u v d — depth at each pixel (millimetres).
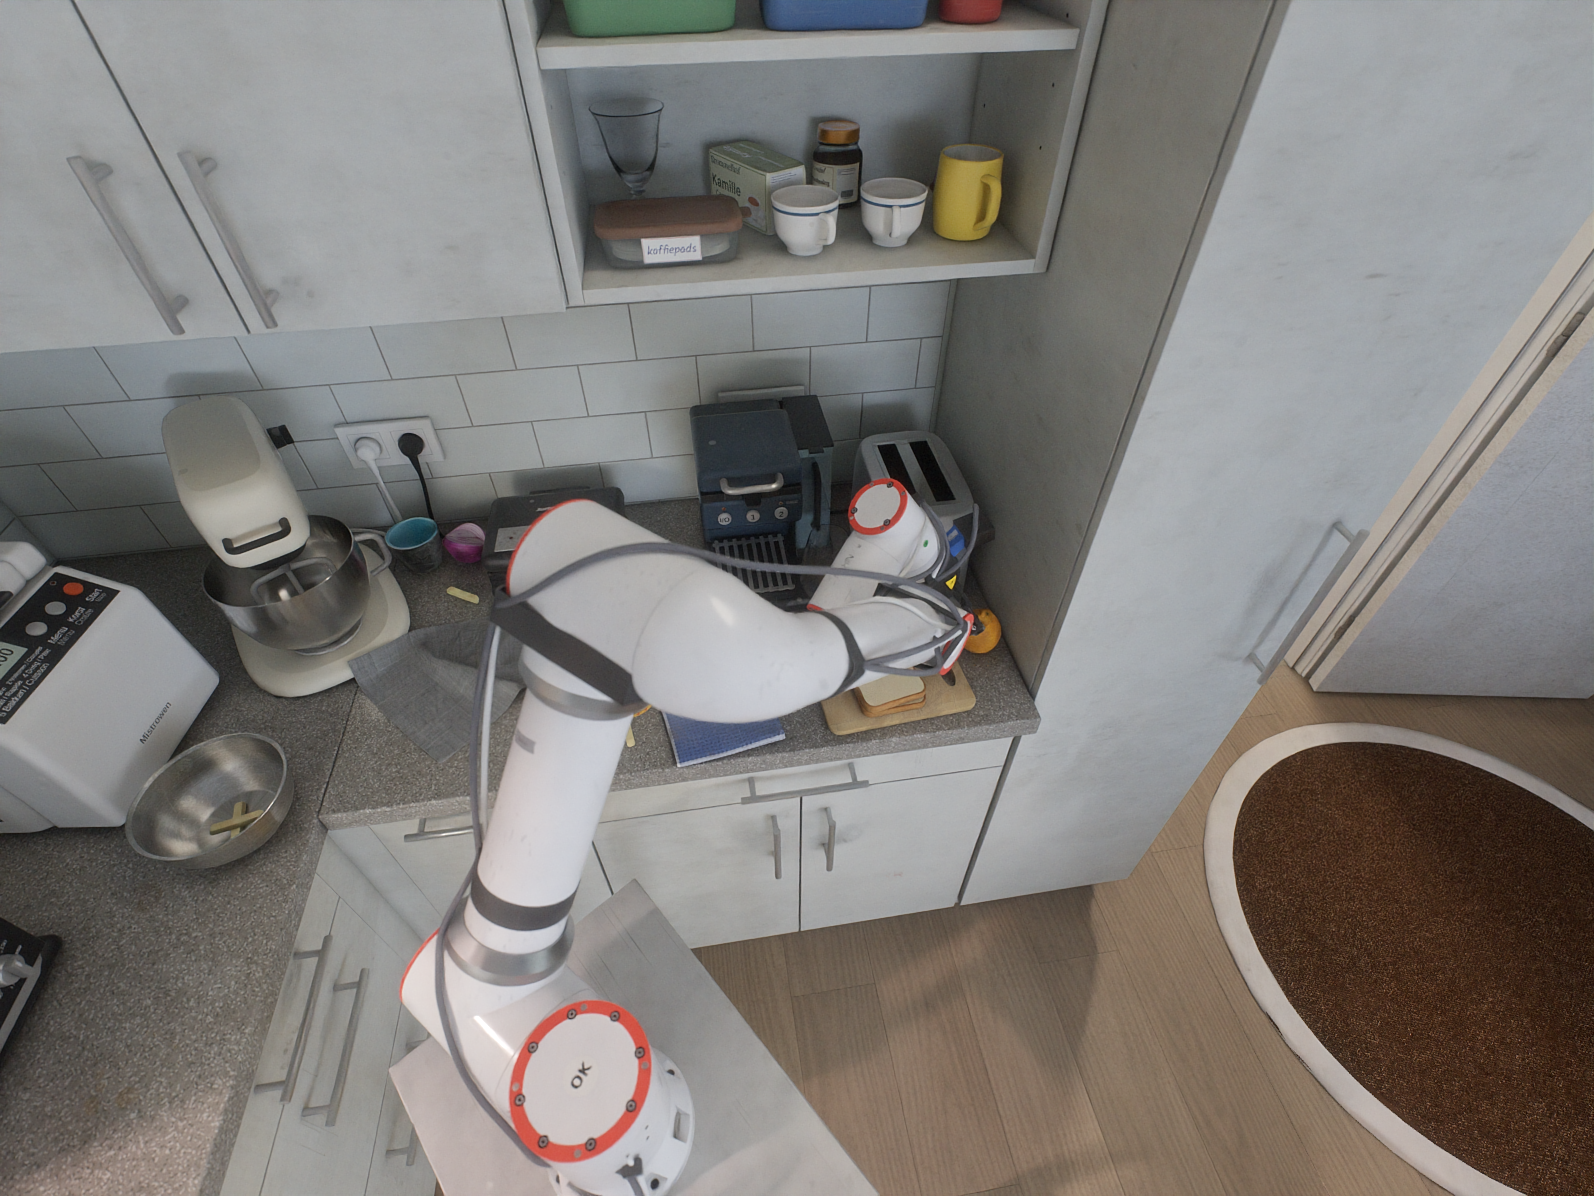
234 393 1231
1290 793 2053
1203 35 654
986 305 1175
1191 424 831
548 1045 648
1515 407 1676
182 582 1351
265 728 1129
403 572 1367
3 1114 789
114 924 926
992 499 1239
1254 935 1790
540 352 1261
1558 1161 1484
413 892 1285
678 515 1477
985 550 1295
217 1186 768
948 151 973
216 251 792
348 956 1142
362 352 1216
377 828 1133
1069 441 965
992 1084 1583
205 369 1197
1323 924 1807
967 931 1803
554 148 798
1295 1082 1583
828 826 1344
